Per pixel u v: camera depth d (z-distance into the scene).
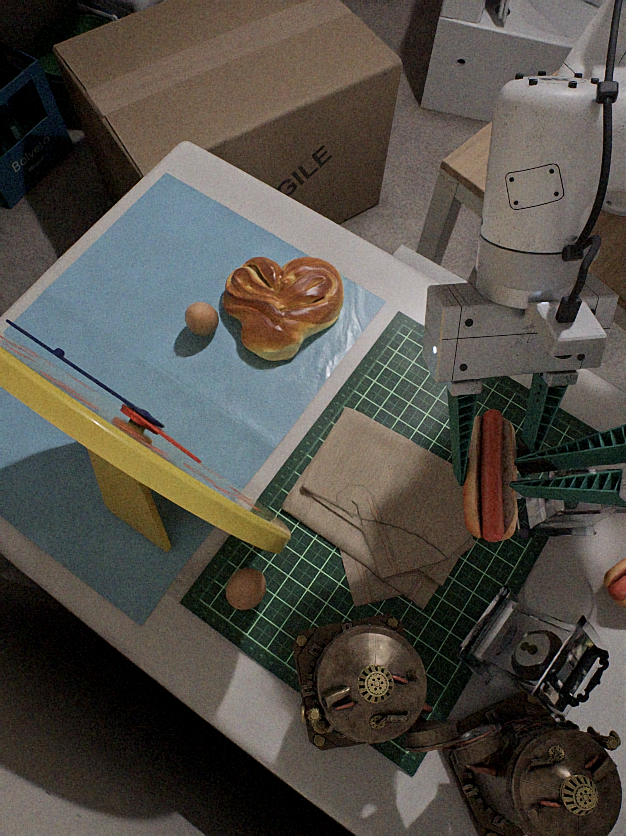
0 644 0.853
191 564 0.699
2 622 0.969
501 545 0.711
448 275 0.877
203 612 0.677
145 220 0.874
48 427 0.755
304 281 0.781
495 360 0.491
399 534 0.705
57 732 0.696
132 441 0.401
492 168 0.422
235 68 1.453
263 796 1.110
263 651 0.663
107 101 1.406
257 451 0.749
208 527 0.714
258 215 0.882
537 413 0.545
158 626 0.673
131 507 0.641
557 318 0.407
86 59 1.459
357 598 0.684
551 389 0.539
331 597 0.686
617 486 0.461
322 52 1.480
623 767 0.628
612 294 0.471
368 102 1.533
